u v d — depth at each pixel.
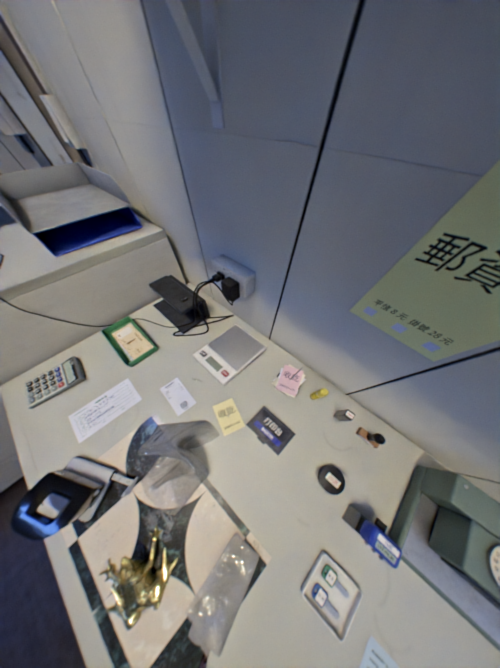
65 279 0.437
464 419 0.280
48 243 0.467
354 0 0.111
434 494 0.305
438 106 0.118
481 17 0.090
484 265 0.155
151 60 0.228
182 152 0.305
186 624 0.255
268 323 0.530
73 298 0.478
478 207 0.136
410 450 0.400
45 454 0.380
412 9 0.101
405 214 0.170
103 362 0.516
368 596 0.274
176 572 0.286
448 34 0.099
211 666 0.234
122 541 0.306
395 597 0.274
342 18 0.118
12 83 0.802
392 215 0.177
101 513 0.327
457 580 0.264
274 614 0.263
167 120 0.279
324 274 0.284
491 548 0.244
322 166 0.188
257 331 0.594
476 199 0.134
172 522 0.323
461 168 0.130
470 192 0.134
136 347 0.542
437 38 0.102
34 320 0.444
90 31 0.258
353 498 0.349
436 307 0.205
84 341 0.557
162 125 0.293
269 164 0.224
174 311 0.619
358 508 0.340
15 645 0.585
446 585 0.261
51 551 0.295
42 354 0.513
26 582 0.672
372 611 0.265
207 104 0.221
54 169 0.512
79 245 0.461
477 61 0.099
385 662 0.237
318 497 0.350
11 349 0.447
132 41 0.227
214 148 0.259
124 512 0.329
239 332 0.553
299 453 0.395
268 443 0.395
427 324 0.224
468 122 0.115
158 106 0.272
